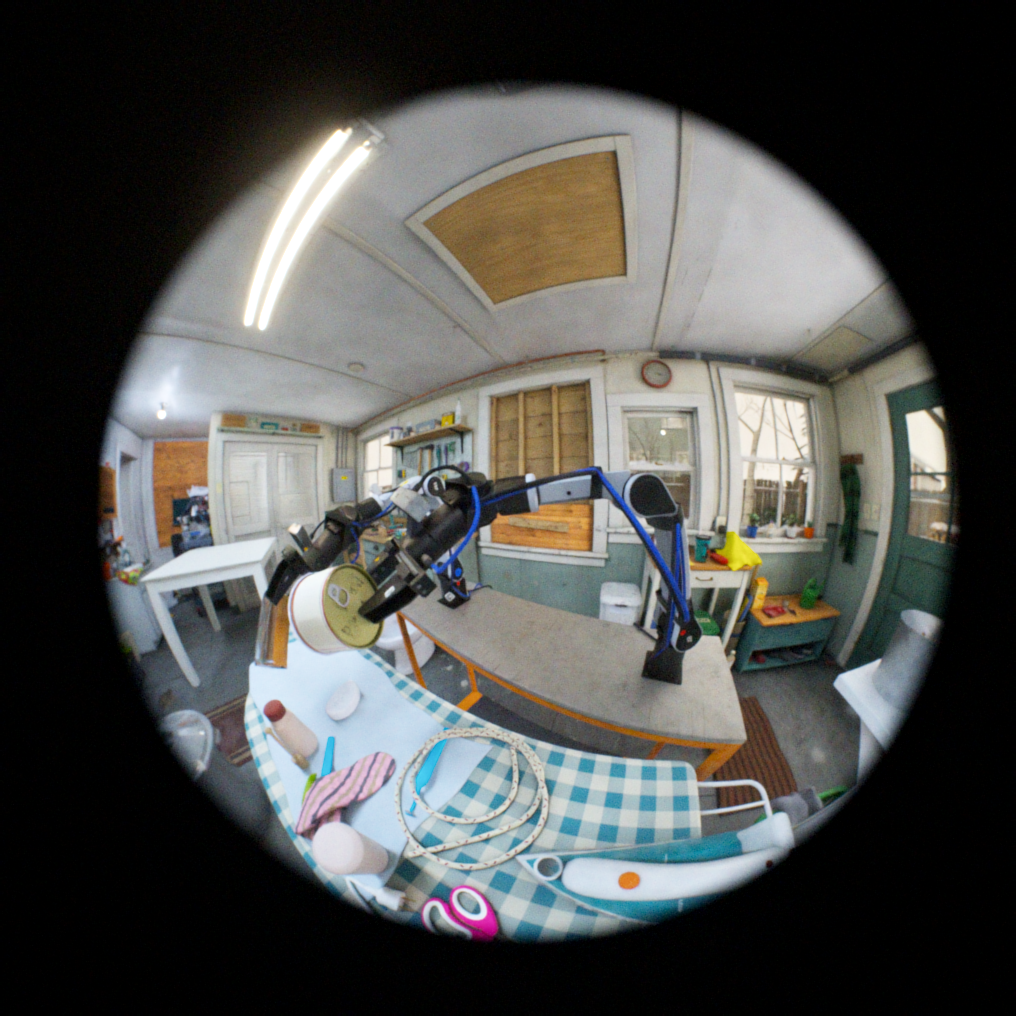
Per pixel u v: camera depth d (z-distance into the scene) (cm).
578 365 144.8
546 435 167.8
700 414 115.0
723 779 27.6
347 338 86.3
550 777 17.2
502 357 145.9
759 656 83.8
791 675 58.6
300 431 180.5
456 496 28.1
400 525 208.3
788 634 69.6
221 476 90.2
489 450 182.4
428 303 79.2
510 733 25.5
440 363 145.0
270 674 20.5
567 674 37.2
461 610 62.8
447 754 20.0
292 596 14.2
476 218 34.9
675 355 109.1
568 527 161.4
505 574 189.3
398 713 25.8
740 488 109.3
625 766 17.2
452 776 16.3
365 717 22.6
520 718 72.1
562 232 42.6
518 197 27.2
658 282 60.2
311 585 15.2
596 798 12.9
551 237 45.5
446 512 27.6
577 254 53.4
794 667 62.4
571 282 71.0
